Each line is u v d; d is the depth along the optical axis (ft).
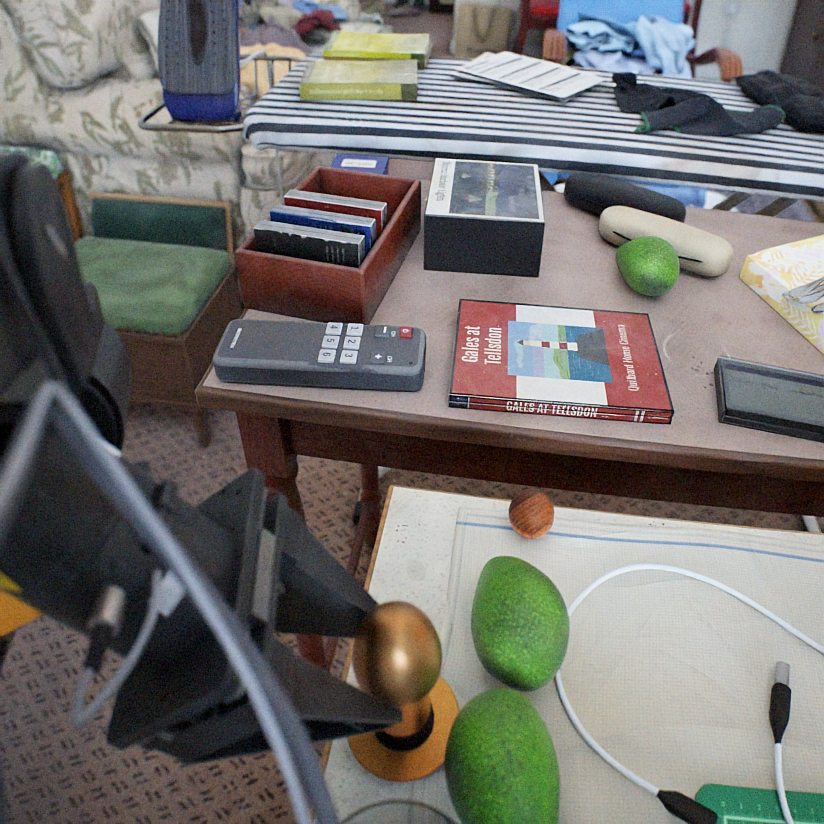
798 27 11.763
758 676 1.231
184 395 4.479
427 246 2.300
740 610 1.348
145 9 5.673
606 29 7.296
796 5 11.890
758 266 2.300
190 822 2.909
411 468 2.056
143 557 0.747
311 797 0.581
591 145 2.851
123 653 0.773
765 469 1.713
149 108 5.199
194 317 4.308
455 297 2.231
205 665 0.754
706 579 1.394
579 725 1.148
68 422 0.573
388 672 0.926
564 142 2.861
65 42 4.928
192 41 3.050
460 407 1.812
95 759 3.092
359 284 1.976
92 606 0.717
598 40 7.287
